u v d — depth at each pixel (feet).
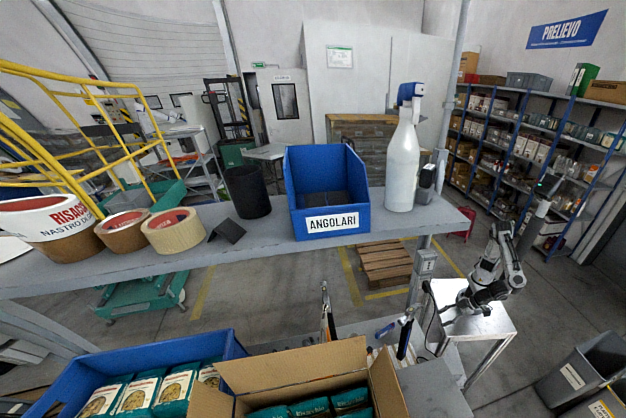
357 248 9.253
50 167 3.470
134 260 1.194
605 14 6.798
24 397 2.305
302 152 1.685
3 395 2.312
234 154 14.104
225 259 1.324
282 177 15.073
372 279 7.853
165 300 6.302
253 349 3.154
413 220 1.697
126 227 1.168
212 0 12.560
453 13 13.745
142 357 2.363
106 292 5.839
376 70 12.145
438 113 14.918
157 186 7.700
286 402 2.309
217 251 1.295
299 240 1.400
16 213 0.925
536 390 5.686
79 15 11.849
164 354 2.450
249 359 1.754
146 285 6.511
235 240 1.361
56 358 2.079
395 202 1.721
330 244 1.503
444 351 3.792
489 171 12.481
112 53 12.927
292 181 1.740
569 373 4.627
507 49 10.921
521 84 9.366
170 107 15.809
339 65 11.446
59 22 11.632
